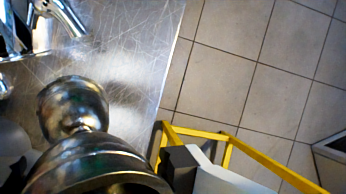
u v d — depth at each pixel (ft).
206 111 3.767
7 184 0.171
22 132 0.596
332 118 4.281
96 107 0.340
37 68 0.697
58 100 0.326
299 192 4.314
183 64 3.606
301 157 4.238
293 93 4.058
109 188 0.282
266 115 3.997
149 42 0.756
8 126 0.554
